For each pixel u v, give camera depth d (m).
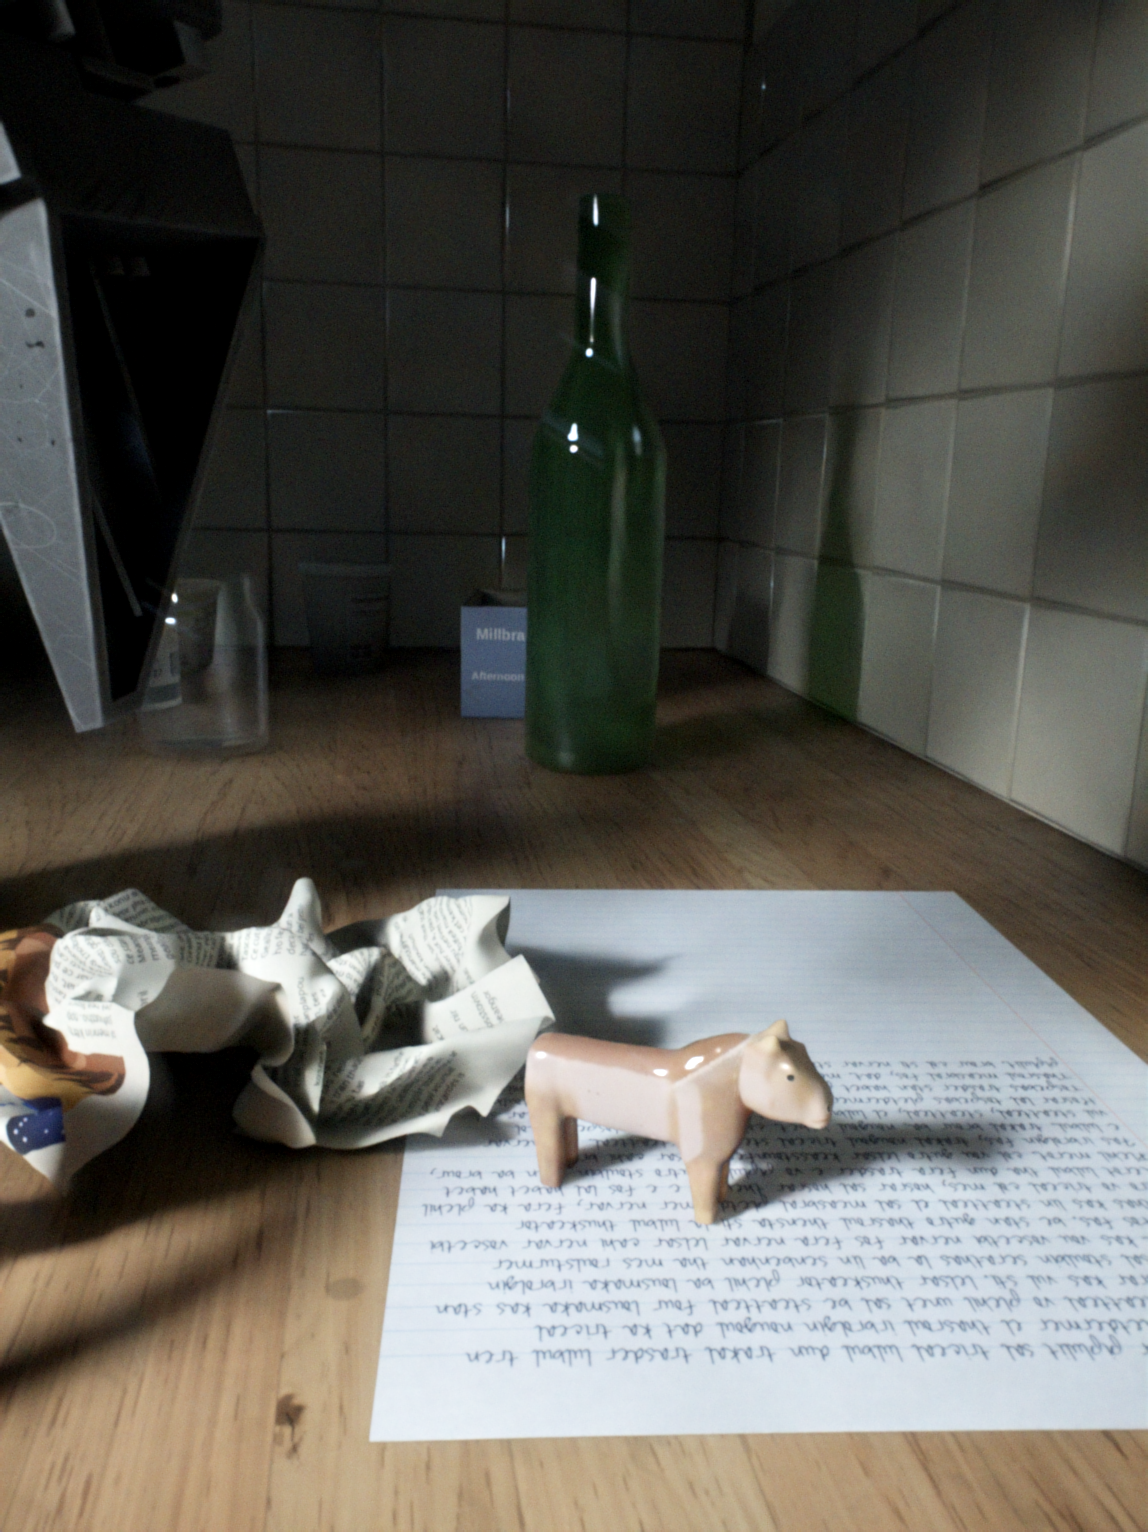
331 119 1.077
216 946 0.344
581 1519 0.207
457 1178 0.304
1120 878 0.549
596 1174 0.307
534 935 0.463
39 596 0.197
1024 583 0.651
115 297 0.228
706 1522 0.208
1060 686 0.618
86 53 0.198
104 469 0.216
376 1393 0.234
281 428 1.124
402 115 1.085
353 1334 0.249
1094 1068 0.370
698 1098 0.282
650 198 1.129
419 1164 0.309
